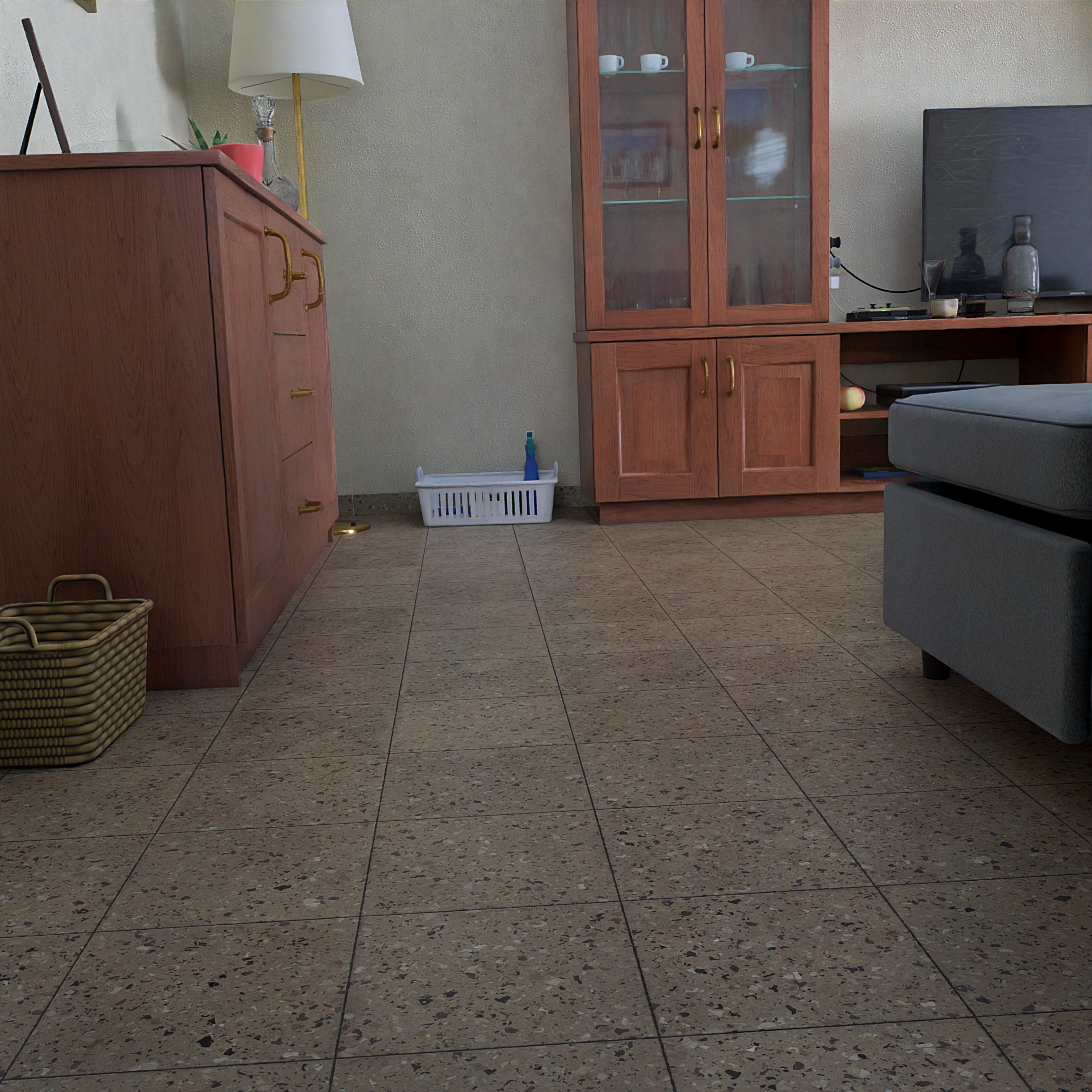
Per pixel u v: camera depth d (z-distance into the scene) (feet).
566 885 4.243
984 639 5.427
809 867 4.318
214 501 6.750
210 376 6.648
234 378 6.804
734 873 4.291
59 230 6.491
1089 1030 3.263
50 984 3.695
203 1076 3.197
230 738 5.992
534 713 6.221
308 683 6.930
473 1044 3.300
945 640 5.876
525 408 13.728
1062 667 4.720
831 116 13.445
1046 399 5.216
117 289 6.553
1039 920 3.875
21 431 6.634
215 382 6.655
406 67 13.114
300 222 9.678
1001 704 6.098
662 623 8.081
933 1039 3.247
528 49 13.158
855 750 5.505
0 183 6.439
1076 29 13.456
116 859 4.597
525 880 4.294
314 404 10.443
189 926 4.038
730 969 3.642
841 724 5.875
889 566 6.616
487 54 13.142
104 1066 3.258
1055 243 13.051
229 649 6.878
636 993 3.527
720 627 7.914
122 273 6.542
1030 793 4.927
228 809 5.061
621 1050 3.247
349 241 13.349
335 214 13.298
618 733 5.859
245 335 7.237
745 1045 3.250
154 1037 3.388
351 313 13.464
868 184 13.577
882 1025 3.321
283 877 4.388
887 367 13.894
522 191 13.375
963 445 5.562
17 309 6.538
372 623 8.382
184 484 6.727
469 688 6.715
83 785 5.406
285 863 4.508
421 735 5.934
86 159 6.414
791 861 4.372
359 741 5.876
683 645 7.486
